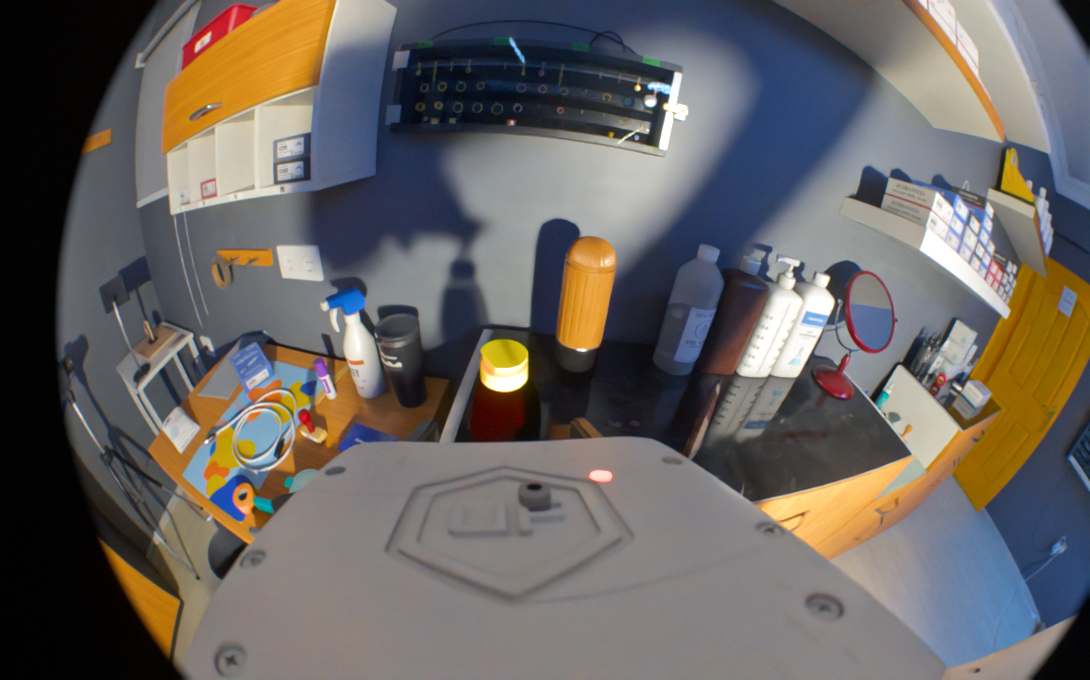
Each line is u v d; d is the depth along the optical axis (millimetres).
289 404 435
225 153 211
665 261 585
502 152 457
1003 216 510
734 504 51
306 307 538
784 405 534
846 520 546
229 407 339
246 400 380
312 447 387
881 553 965
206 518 164
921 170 494
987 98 183
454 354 645
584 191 507
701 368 584
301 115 295
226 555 298
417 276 547
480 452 72
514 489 56
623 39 376
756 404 526
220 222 366
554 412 436
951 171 486
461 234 519
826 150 483
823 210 550
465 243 528
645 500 53
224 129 185
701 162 494
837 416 522
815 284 541
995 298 456
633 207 528
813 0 266
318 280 503
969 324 842
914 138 451
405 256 523
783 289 524
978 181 492
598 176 496
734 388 559
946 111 319
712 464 396
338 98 263
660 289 614
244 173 279
